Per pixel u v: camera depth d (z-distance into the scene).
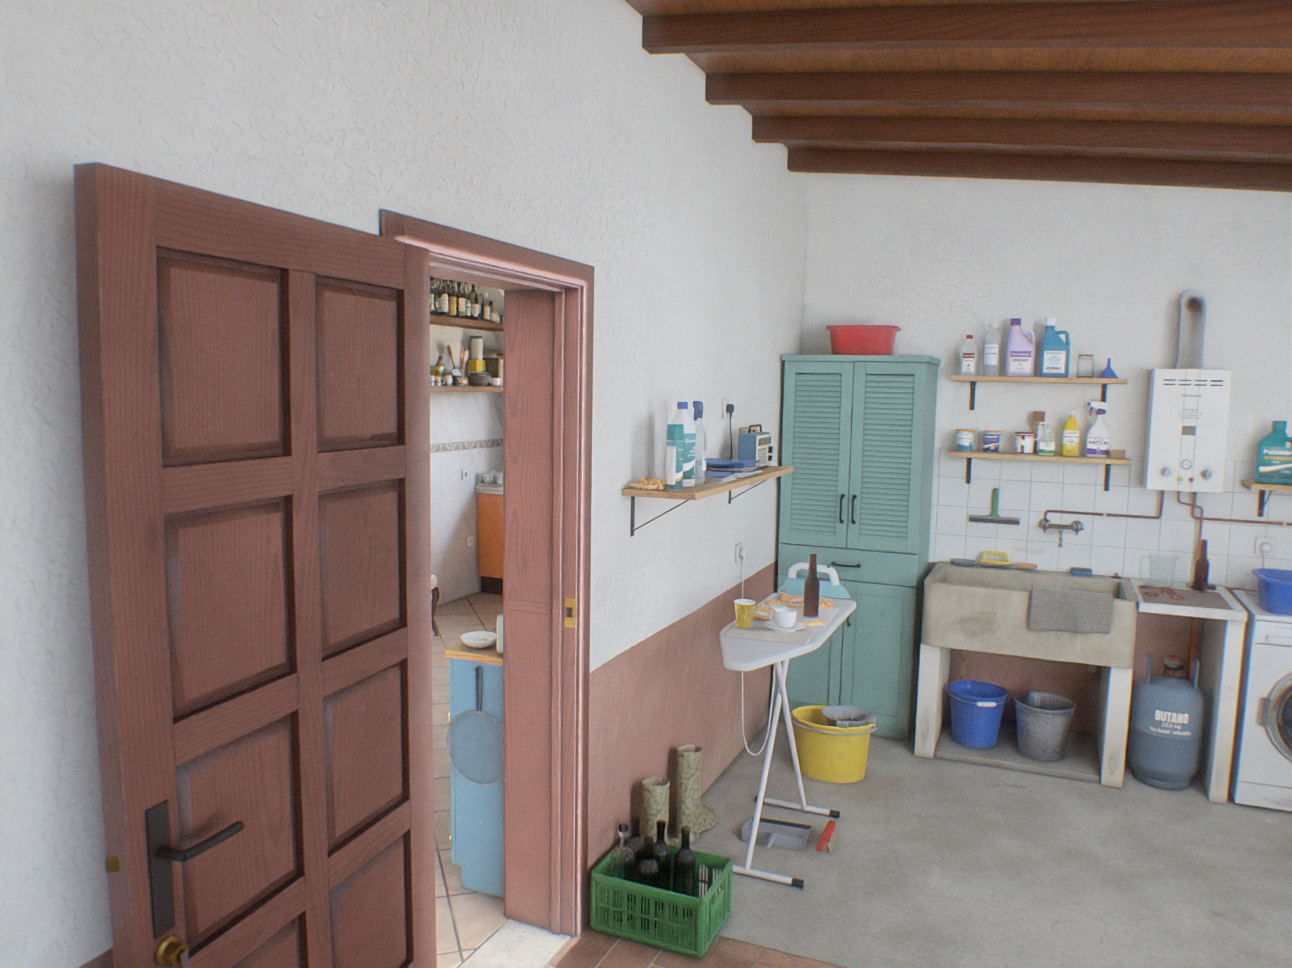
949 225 4.731
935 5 2.630
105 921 1.405
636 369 3.114
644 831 3.237
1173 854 3.487
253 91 1.579
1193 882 3.279
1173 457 4.218
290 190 1.674
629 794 3.271
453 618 6.943
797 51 3.166
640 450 3.184
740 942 2.914
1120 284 4.438
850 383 4.560
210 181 1.512
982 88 3.148
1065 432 4.487
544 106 2.469
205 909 1.422
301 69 1.676
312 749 1.654
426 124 2.019
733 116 3.858
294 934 1.628
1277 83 2.799
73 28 1.275
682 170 3.381
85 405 1.218
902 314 4.866
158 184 1.270
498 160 2.286
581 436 2.759
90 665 1.366
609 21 2.782
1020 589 4.611
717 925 2.958
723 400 3.925
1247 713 3.853
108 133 1.339
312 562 1.632
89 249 1.192
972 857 3.470
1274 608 3.826
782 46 2.844
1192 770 4.042
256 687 1.521
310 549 1.625
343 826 1.755
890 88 3.270
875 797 3.990
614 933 2.928
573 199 2.647
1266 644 3.811
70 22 1.270
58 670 1.319
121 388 1.232
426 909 2.052
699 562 3.792
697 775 3.550
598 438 2.884
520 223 2.397
